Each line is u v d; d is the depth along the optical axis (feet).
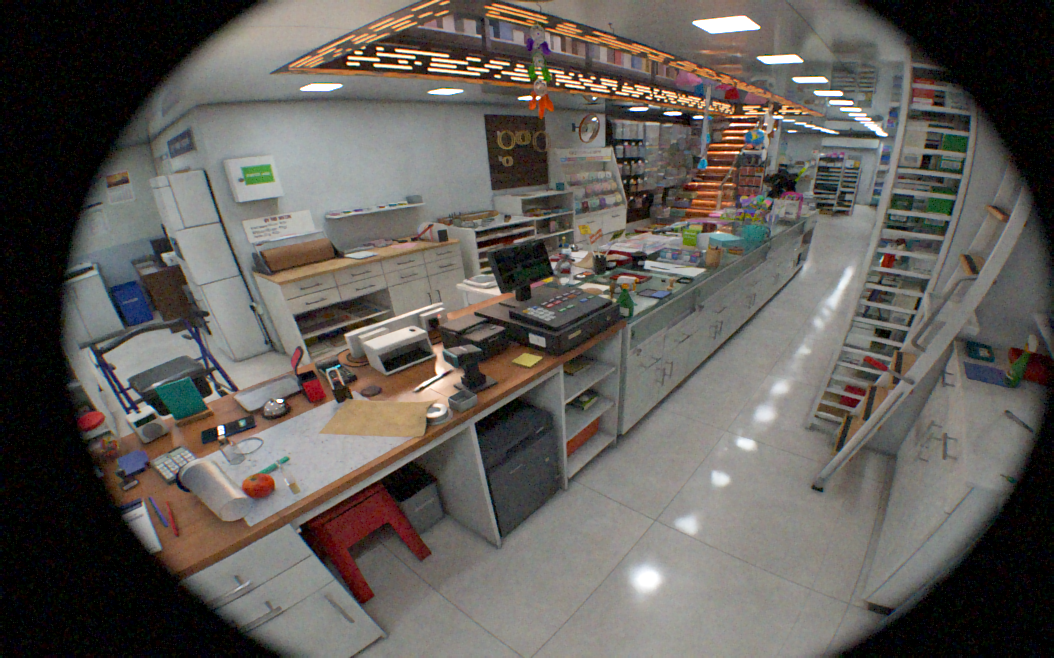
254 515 2.722
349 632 3.542
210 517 2.671
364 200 11.226
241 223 9.082
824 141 35.423
